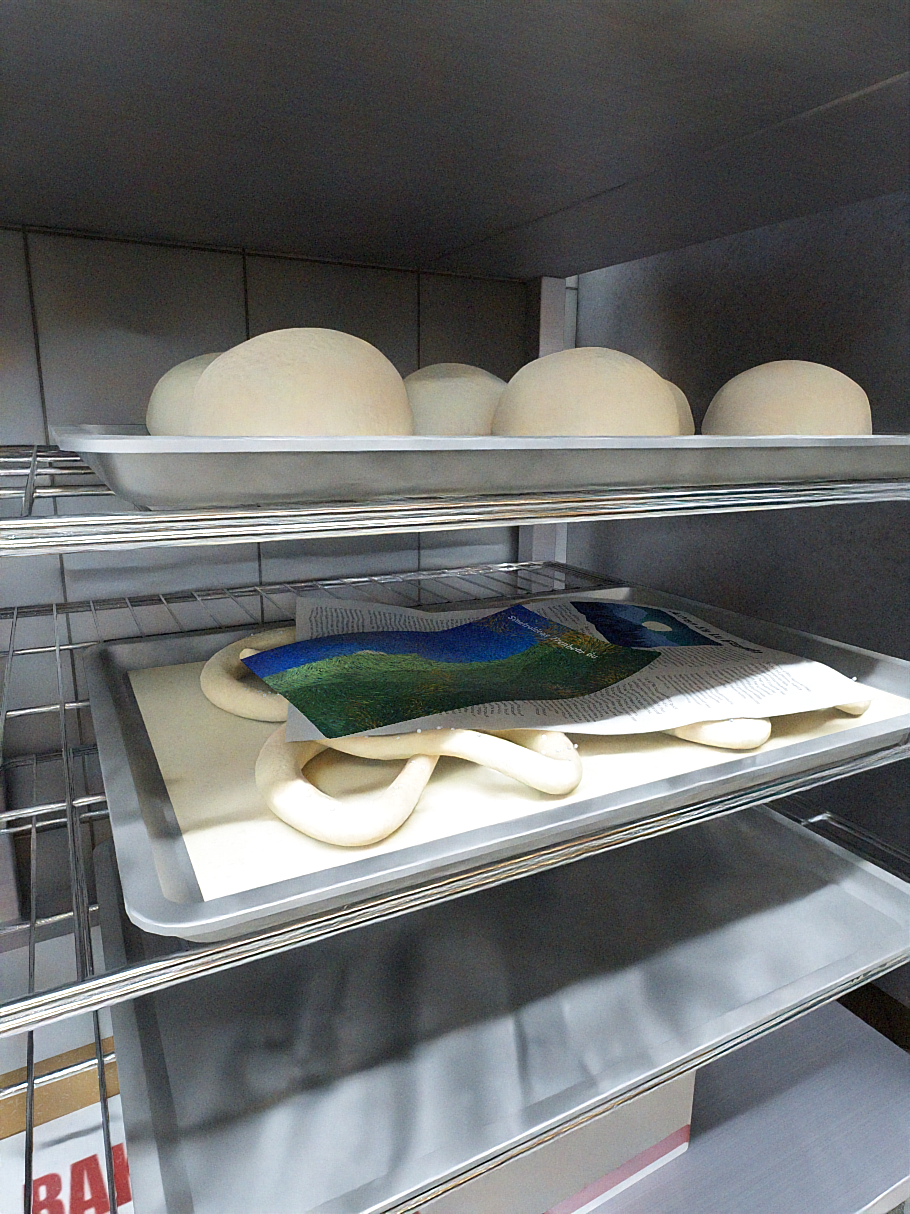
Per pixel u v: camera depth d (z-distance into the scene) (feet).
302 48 1.160
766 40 1.121
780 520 2.466
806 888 1.680
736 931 1.536
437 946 1.483
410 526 0.812
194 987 1.370
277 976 1.399
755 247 2.445
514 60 1.192
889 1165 1.734
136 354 2.535
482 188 1.854
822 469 1.097
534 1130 1.045
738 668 1.424
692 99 1.329
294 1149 1.068
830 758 1.230
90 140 1.558
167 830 1.008
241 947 0.823
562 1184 1.559
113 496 2.593
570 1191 1.577
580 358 1.135
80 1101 1.458
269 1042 1.251
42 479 2.485
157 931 0.747
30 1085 1.182
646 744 1.290
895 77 1.246
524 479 0.869
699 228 2.216
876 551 2.188
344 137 1.527
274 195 1.931
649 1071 1.140
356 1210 0.935
